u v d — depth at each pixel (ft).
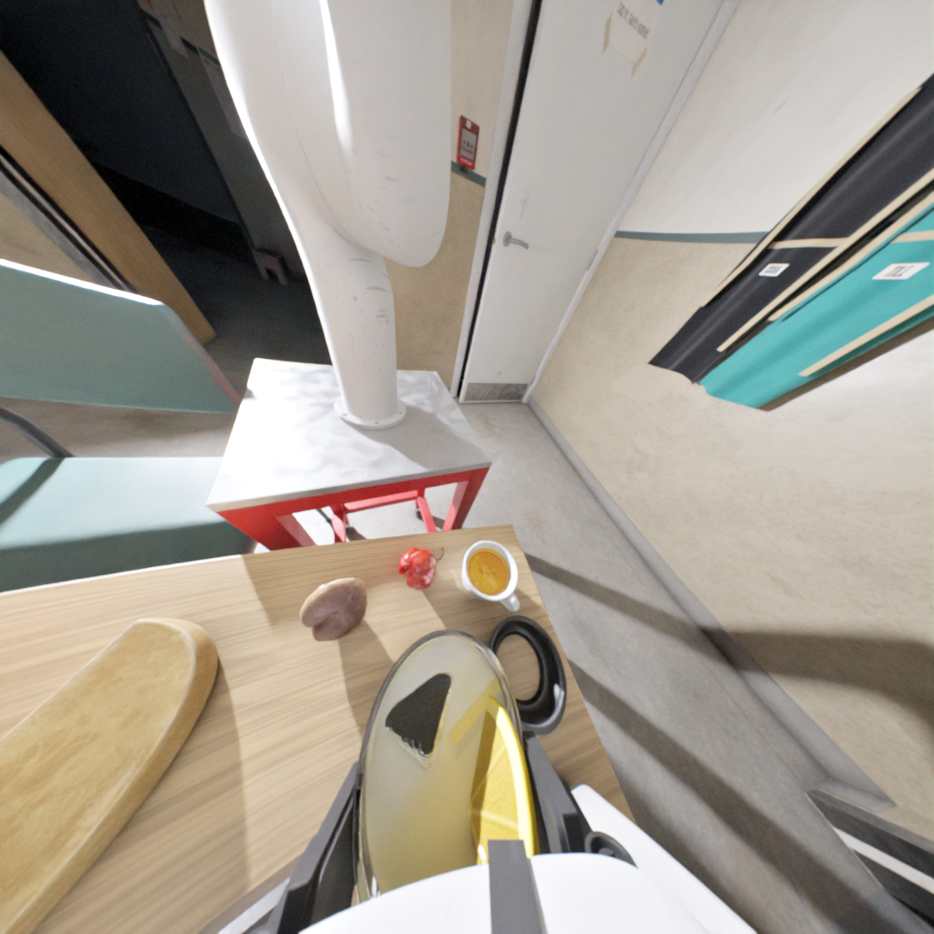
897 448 2.375
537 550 3.760
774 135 3.120
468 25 3.157
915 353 2.345
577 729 0.691
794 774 2.778
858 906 2.406
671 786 2.435
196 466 1.840
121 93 7.775
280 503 0.909
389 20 0.457
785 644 2.921
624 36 3.346
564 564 3.698
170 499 1.645
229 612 0.692
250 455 0.951
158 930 0.471
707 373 3.345
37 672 0.603
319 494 0.943
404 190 0.570
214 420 4.131
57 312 1.225
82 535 1.450
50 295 1.187
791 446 2.769
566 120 3.520
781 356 2.758
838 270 2.490
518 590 0.906
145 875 0.490
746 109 3.352
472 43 3.215
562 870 0.165
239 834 0.512
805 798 2.691
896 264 2.329
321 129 0.553
